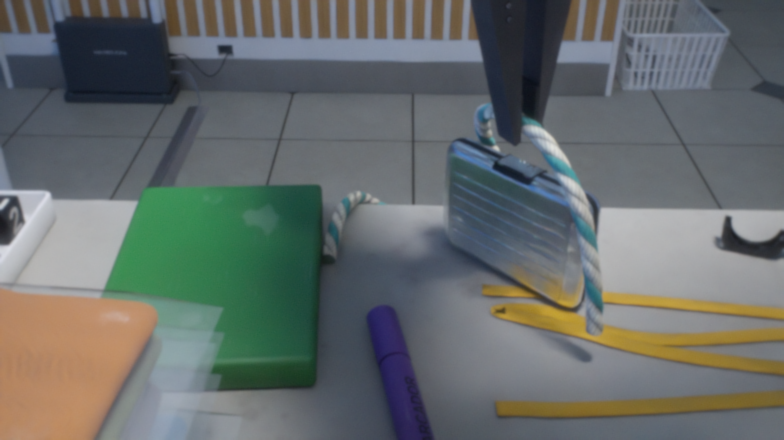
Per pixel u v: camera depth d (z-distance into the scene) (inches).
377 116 104.68
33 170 92.87
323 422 16.71
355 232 22.42
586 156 96.09
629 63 118.70
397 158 95.55
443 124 102.86
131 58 104.33
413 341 18.75
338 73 109.02
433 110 106.18
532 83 17.27
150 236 20.79
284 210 21.83
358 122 103.26
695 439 16.40
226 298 18.73
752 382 17.73
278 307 18.47
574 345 18.66
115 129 101.32
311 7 104.64
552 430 16.56
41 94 109.58
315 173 92.59
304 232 20.96
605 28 104.92
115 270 19.60
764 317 19.52
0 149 62.64
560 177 17.08
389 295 20.14
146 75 105.50
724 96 109.82
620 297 20.01
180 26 106.39
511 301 19.97
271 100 108.51
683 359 18.22
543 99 17.55
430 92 110.16
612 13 103.88
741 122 103.43
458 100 108.71
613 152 96.91
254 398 17.26
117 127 101.77
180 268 19.67
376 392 17.41
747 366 18.05
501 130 17.86
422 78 109.12
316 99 108.82
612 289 20.38
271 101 108.25
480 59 107.79
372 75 109.06
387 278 20.71
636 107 107.04
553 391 17.46
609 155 96.30
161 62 104.53
